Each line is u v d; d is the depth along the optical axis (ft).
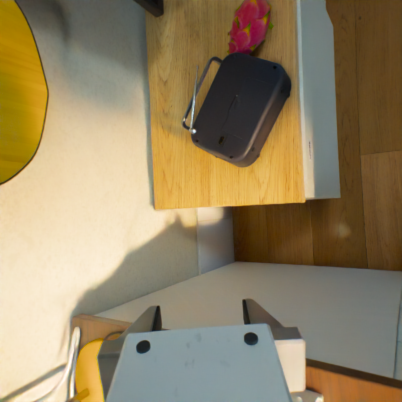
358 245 3.448
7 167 1.597
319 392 1.313
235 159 2.061
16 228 1.933
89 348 1.954
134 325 0.618
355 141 3.461
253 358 0.429
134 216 2.742
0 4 1.634
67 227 2.207
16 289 1.919
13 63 1.659
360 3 3.453
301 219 3.752
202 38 2.528
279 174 2.201
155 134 2.782
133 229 2.724
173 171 2.681
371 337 1.675
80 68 2.378
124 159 2.682
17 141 1.644
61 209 2.177
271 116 2.057
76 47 2.363
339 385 1.274
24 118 1.681
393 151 3.283
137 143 2.824
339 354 1.499
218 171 2.453
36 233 2.029
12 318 1.896
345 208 3.510
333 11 3.587
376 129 3.360
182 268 3.278
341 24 3.544
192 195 2.580
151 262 2.891
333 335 1.707
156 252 2.954
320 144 2.585
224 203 2.426
